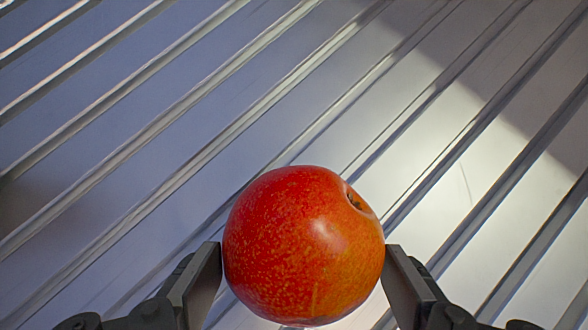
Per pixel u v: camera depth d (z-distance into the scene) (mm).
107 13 197
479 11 206
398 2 206
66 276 166
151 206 177
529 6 208
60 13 196
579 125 185
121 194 167
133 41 192
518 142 181
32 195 165
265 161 174
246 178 171
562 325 162
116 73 186
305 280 92
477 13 205
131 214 168
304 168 115
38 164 170
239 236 104
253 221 101
